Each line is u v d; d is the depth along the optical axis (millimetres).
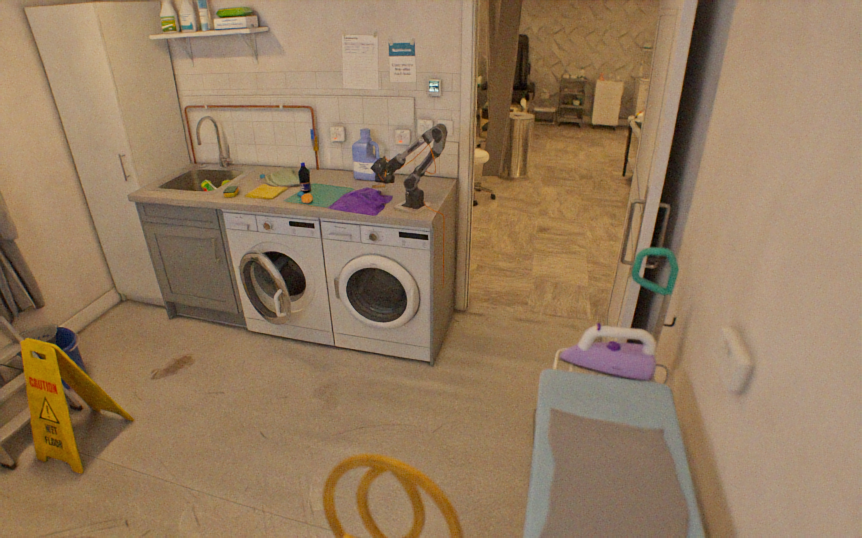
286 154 3009
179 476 2064
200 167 3075
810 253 859
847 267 744
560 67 7921
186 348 2880
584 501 1018
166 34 2607
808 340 833
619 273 2479
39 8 2371
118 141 2660
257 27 2618
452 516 1059
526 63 7416
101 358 2778
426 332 2667
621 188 5318
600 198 5037
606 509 997
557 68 7947
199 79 2913
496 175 5182
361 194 2506
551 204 4879
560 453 1137
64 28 2392
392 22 2486
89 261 3055
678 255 1755
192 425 2337
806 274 865
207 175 3072
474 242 4127
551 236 4225
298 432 2317
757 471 949
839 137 797
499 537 1830
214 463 2137
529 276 3624
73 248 2921
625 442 1159
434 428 2345
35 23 2421
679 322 1648
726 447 1117
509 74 4693
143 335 2988
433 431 2328
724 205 1333
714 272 1363
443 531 1858
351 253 2544
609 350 1393
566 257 3883
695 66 1709
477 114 8646
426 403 2496
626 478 1064
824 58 862
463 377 2668
